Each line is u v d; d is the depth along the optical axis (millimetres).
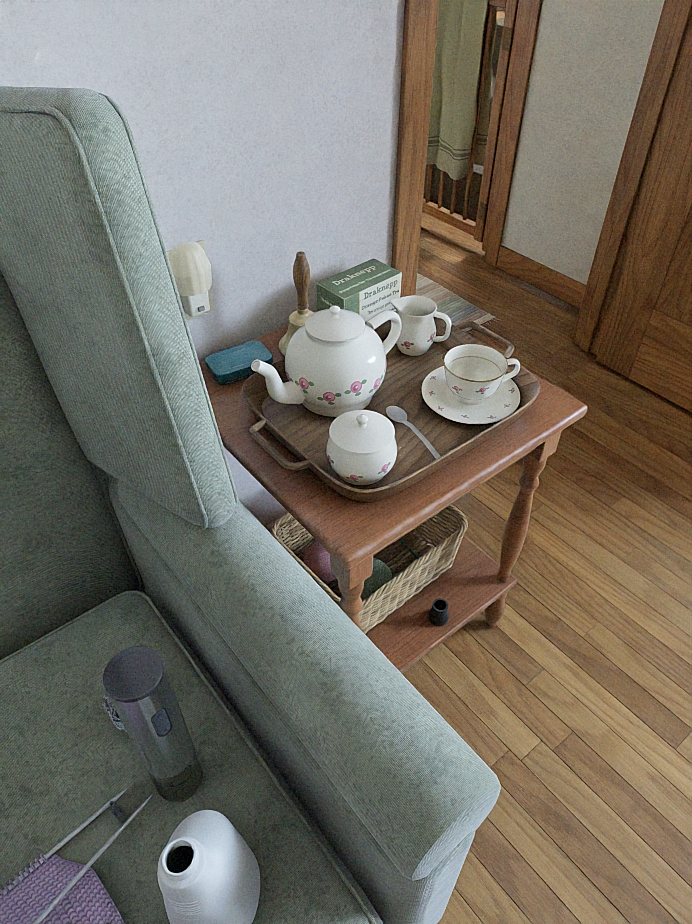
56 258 605
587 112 1934
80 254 571
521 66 2018
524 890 1028
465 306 2246
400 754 573
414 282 1276
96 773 728
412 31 968
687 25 1470
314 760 651
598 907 1012
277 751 765
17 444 789
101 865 662
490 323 2180
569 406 960
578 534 1538
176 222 914
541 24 1927
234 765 734
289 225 1037
